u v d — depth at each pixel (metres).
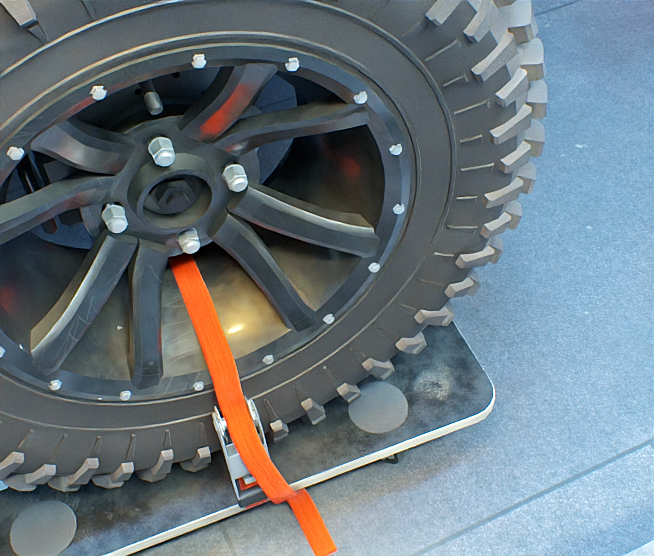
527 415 1.180
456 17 0.707
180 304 0.938
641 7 1.715
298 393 0.975
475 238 0.902
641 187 1.426
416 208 0.861
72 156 0.707
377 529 1.091
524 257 1.346
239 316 0.941
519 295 1.302
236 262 0.961
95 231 0.842
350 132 0.824
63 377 0.845
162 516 1.008
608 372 1.217
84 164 0.735
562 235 1.370
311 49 0.696
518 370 1.224
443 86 0.761
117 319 0.905
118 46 0.634
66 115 0.659
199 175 0.819
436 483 1.125
